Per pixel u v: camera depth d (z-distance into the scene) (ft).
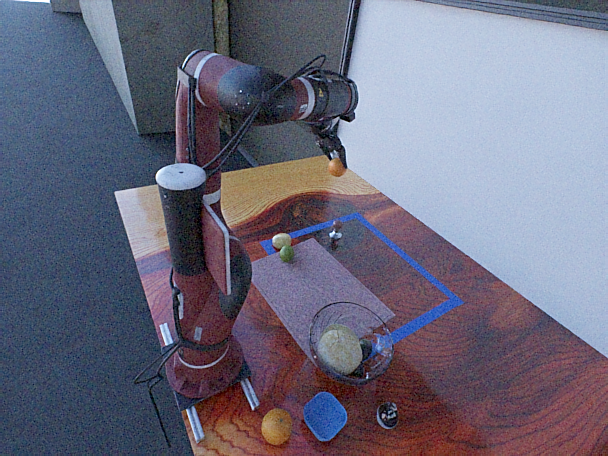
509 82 3.853
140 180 10.908
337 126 6.713
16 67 18.872
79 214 9.166
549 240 3.905
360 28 5.581
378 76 5.505
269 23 9.574
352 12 5.473
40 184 10.082
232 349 3.070
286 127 10.176
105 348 6.169
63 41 25.225
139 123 13.349
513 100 3.863
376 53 5.421
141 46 11.914
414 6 4.639
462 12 4.107
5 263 7.496
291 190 5.806
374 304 3.911
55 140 12.438
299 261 4.355
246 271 2.460
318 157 7.020
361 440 2.734
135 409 5.401
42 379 5.605
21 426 5.030
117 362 5.985
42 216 8.921
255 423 2.744
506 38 3.767
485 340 3.695
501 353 3.581
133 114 13.376
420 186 5.326
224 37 12.294
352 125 6.353
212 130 2.384
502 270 4.494
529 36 3.576
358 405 2.960
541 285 4.109
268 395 2.939
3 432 4.943
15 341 6.077
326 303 3.839
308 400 2.944
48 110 14.576
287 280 4.057
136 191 5.233
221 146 13.684
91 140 12.774
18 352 5.922
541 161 3.773
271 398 2.921
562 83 3.432
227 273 1.918
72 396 5.447
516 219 4.169
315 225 5.057
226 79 1.904
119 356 6.078
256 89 1.850
